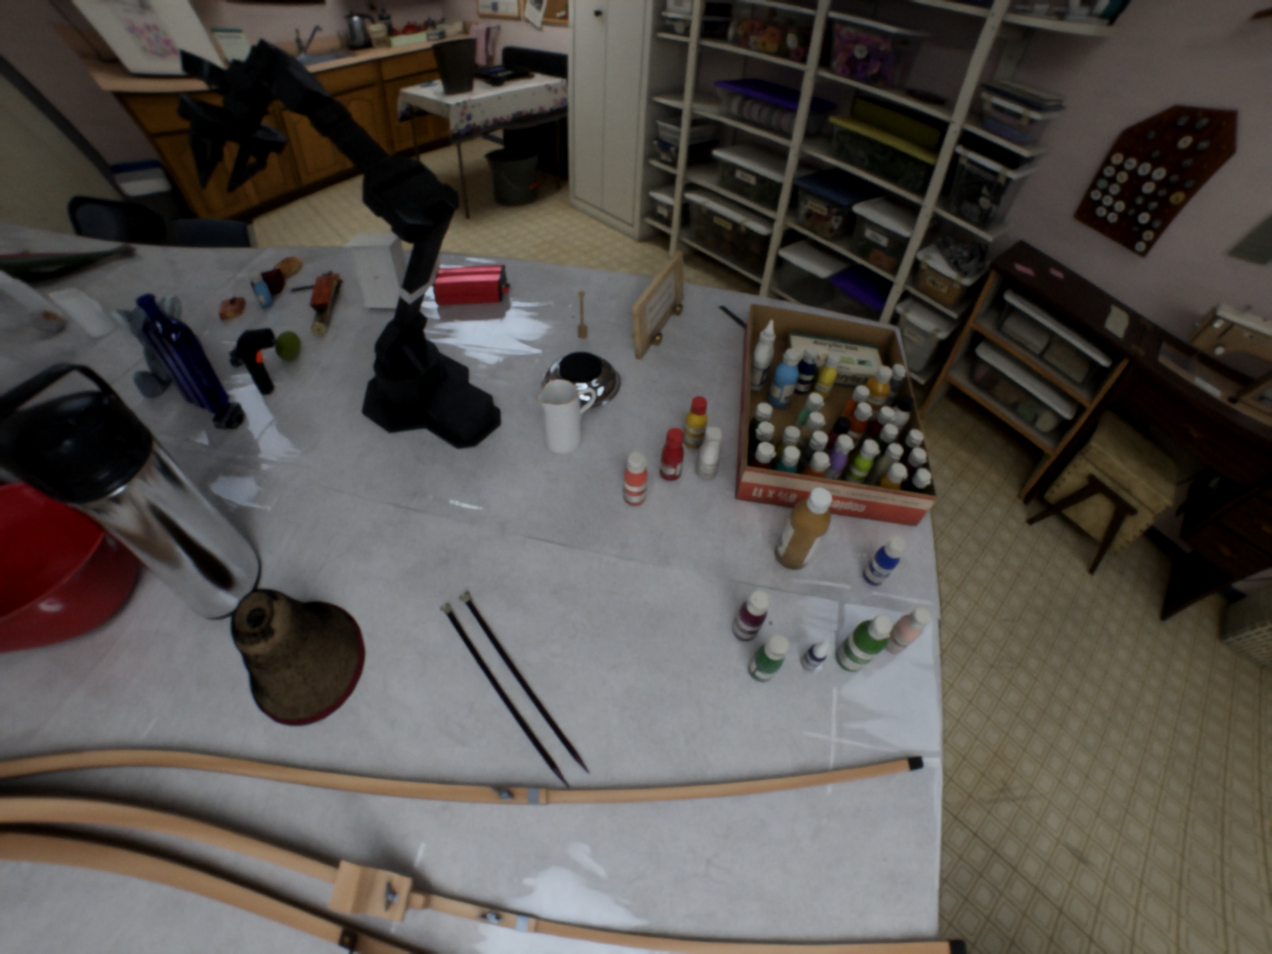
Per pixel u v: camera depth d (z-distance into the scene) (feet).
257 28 8.959
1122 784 4.064
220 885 1.490
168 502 1.732
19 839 1.545
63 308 3.321
